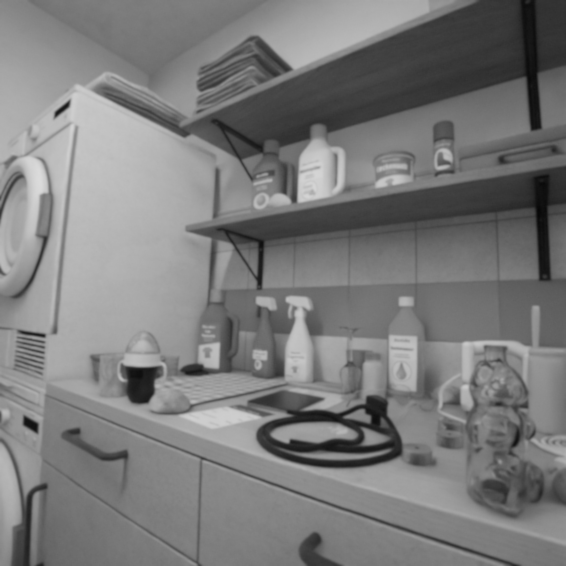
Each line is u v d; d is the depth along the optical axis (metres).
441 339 0.915
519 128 0.857
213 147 1.522
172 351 1.230
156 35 1.622
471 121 0.925
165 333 1.210
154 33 1.610
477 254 0.884
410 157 0.887
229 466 0.502
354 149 1.124
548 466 0.443
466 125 0.932
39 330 0.957
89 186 1.012
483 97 0.912
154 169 1.191
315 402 0.779
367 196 0.813
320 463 0.436
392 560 0.359
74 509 0.748
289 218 0.997
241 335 1.314
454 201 0.805
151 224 1.178
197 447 0.543
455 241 0.918
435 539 0.344
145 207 1.161
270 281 1.260
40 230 0.954
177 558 0.546
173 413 0.657
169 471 0.574
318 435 0.565
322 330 1.122
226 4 1.448
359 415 0.696
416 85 0.917
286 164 1.125
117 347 1.069
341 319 1.088
